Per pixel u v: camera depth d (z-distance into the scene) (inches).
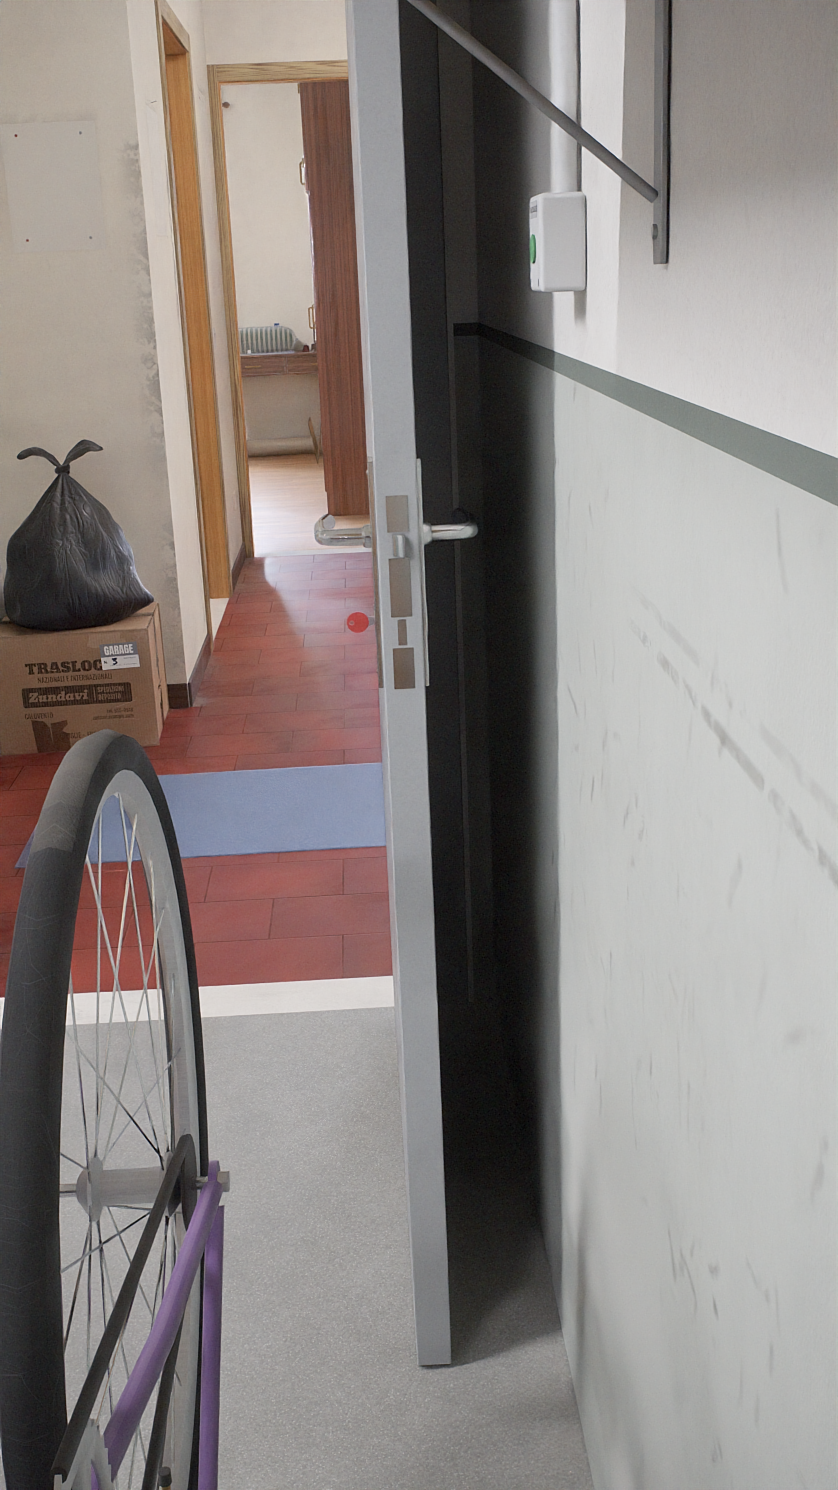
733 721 31.72
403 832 60.71
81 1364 70.60
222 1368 70.02
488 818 100.03
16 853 134.96
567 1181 66.46
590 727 52.48
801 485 25.94
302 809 142.92
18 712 162.01
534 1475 63.01
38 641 159.76
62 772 37.35
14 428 167.59
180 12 208.20
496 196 75.23
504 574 81.45
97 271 162.74
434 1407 67.08
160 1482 45.30
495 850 97.53
